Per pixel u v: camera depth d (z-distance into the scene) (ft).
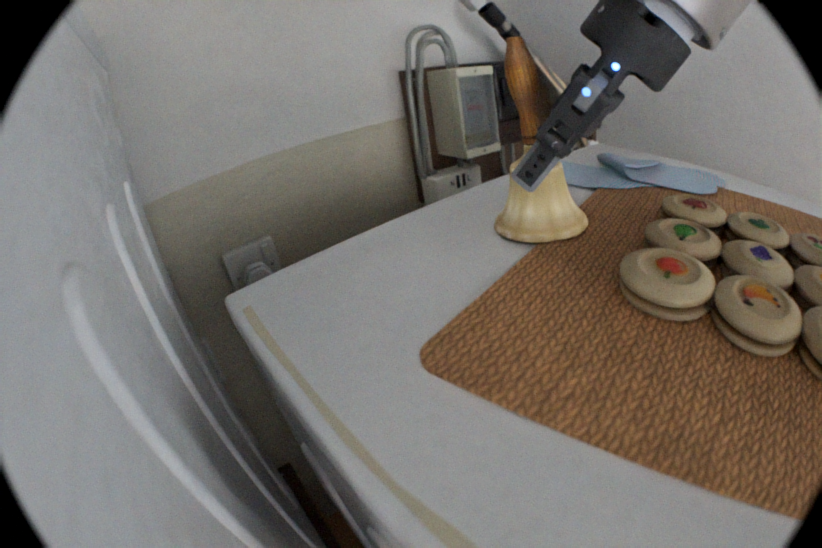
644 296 0.661
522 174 0.919
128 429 0.347
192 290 1.890
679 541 0.326
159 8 1.221
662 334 0.625
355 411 0.615
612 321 0.683
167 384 0.660
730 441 0.405
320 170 2.076
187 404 0.759
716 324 0.599
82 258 0.408
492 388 0.601
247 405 2.327
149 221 1.628
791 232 0.846
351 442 0.560
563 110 0.718
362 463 0.526
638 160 1.504
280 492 1.640
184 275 1.836
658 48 0.606
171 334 0.875
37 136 0.291
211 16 1.399
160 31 1.285
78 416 0.238
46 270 0.272
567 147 0.771
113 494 0.230
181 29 1.344
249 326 0.870
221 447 0.890
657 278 0.674
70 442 0.203
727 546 0.291
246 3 1.465
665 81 0.681
